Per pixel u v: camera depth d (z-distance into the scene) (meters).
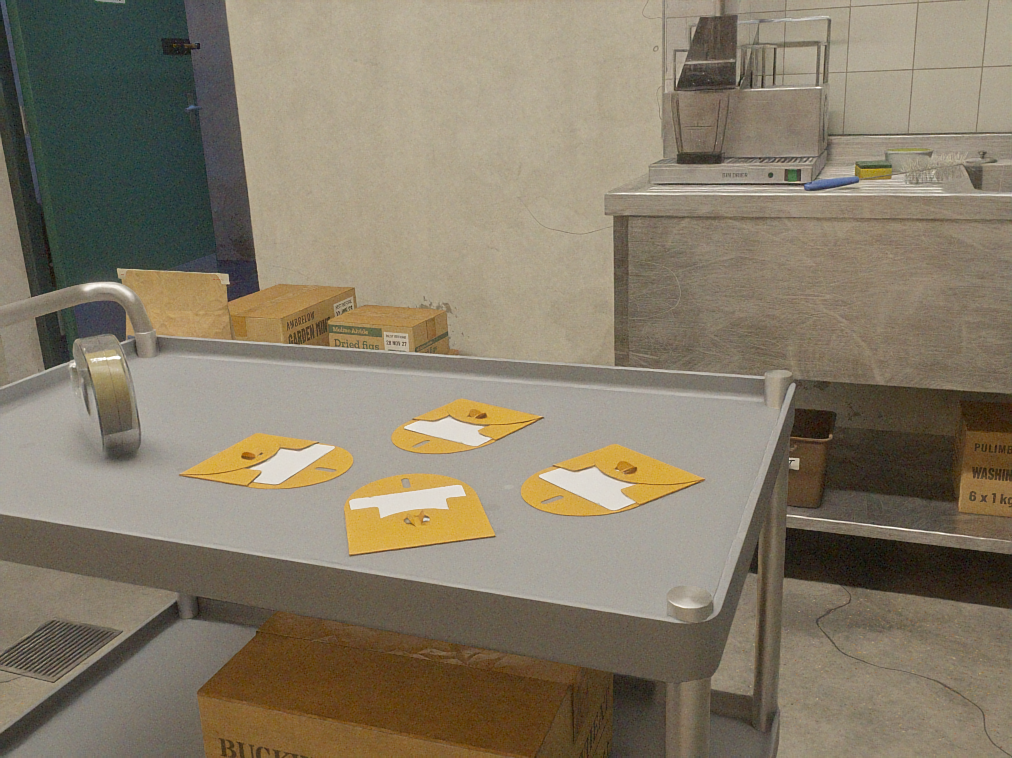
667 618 0.531
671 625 0.530
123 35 4.190
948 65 2.333
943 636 2.036
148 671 1.159
